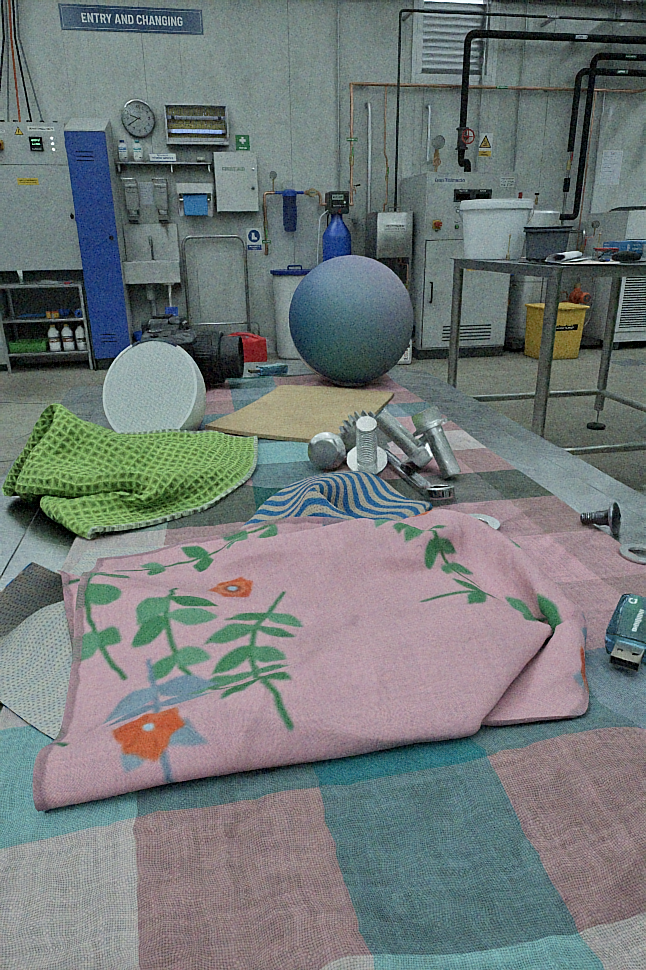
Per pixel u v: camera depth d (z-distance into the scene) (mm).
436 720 242
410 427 662
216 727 227
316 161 5758
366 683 245
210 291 5979
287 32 5374
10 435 3721
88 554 402
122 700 264
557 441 3485
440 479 519
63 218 5349
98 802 223
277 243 5939
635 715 258
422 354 5795
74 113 5300
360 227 6023
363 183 5893
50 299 5756
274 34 5362
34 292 5712
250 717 230
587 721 250
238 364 814
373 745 237
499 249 3003
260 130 5591
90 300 5302
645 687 279
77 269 5503
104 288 5290
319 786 226
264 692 236
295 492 419
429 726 241
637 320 6053
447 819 216
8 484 544
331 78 5551
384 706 241
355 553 335
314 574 341
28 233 5341
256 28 5324
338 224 5700
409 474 517
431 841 210
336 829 212
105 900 192
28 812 221
